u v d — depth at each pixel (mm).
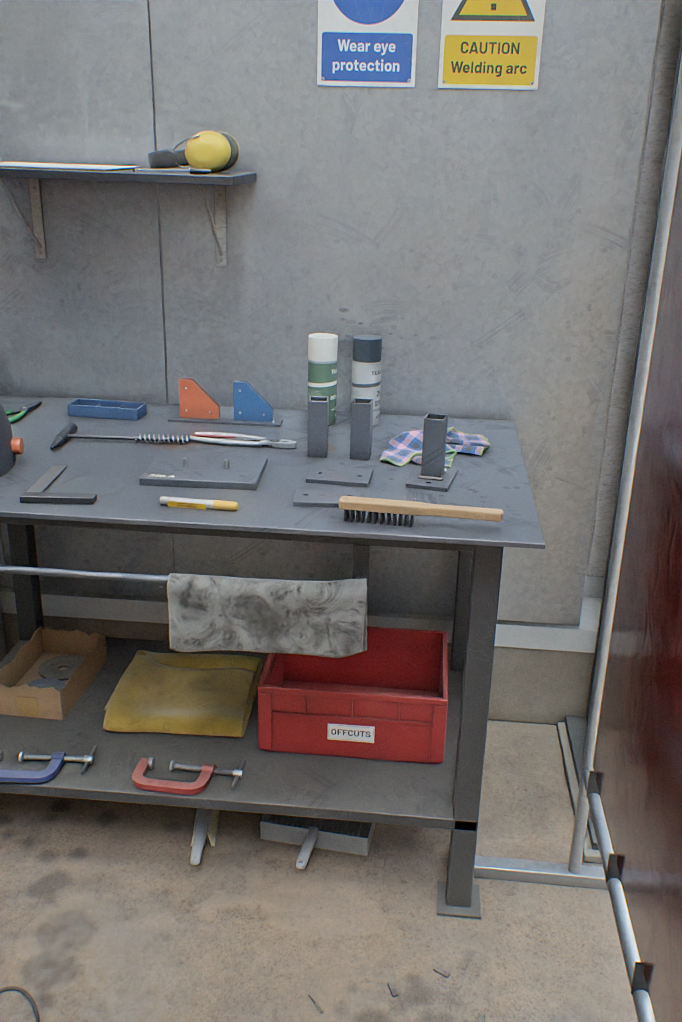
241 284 2230
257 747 2085
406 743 2024
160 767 2011
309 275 2208
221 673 2323
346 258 2186
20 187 2199
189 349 2298
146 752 2059
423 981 1793
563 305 2178
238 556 2485
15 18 2073
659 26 2146
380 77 2041
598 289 2159
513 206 2112
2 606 2611
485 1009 1740
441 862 2087
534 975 1813
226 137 2024
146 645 2489
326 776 1996
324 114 2081
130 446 2002
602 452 2508
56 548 2527
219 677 2308
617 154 2055
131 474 1837
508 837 2167
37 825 2167
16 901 1954
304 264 2200
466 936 1896
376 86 2048
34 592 2455
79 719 2169
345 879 2032
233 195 2160
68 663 2372
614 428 2477
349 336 2250
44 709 2163
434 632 2242
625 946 1516
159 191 2173
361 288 2207
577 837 1992
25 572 1695
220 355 2296
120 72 2091
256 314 2252
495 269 2164
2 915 1919
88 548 2518
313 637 1682
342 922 1921
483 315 2203
